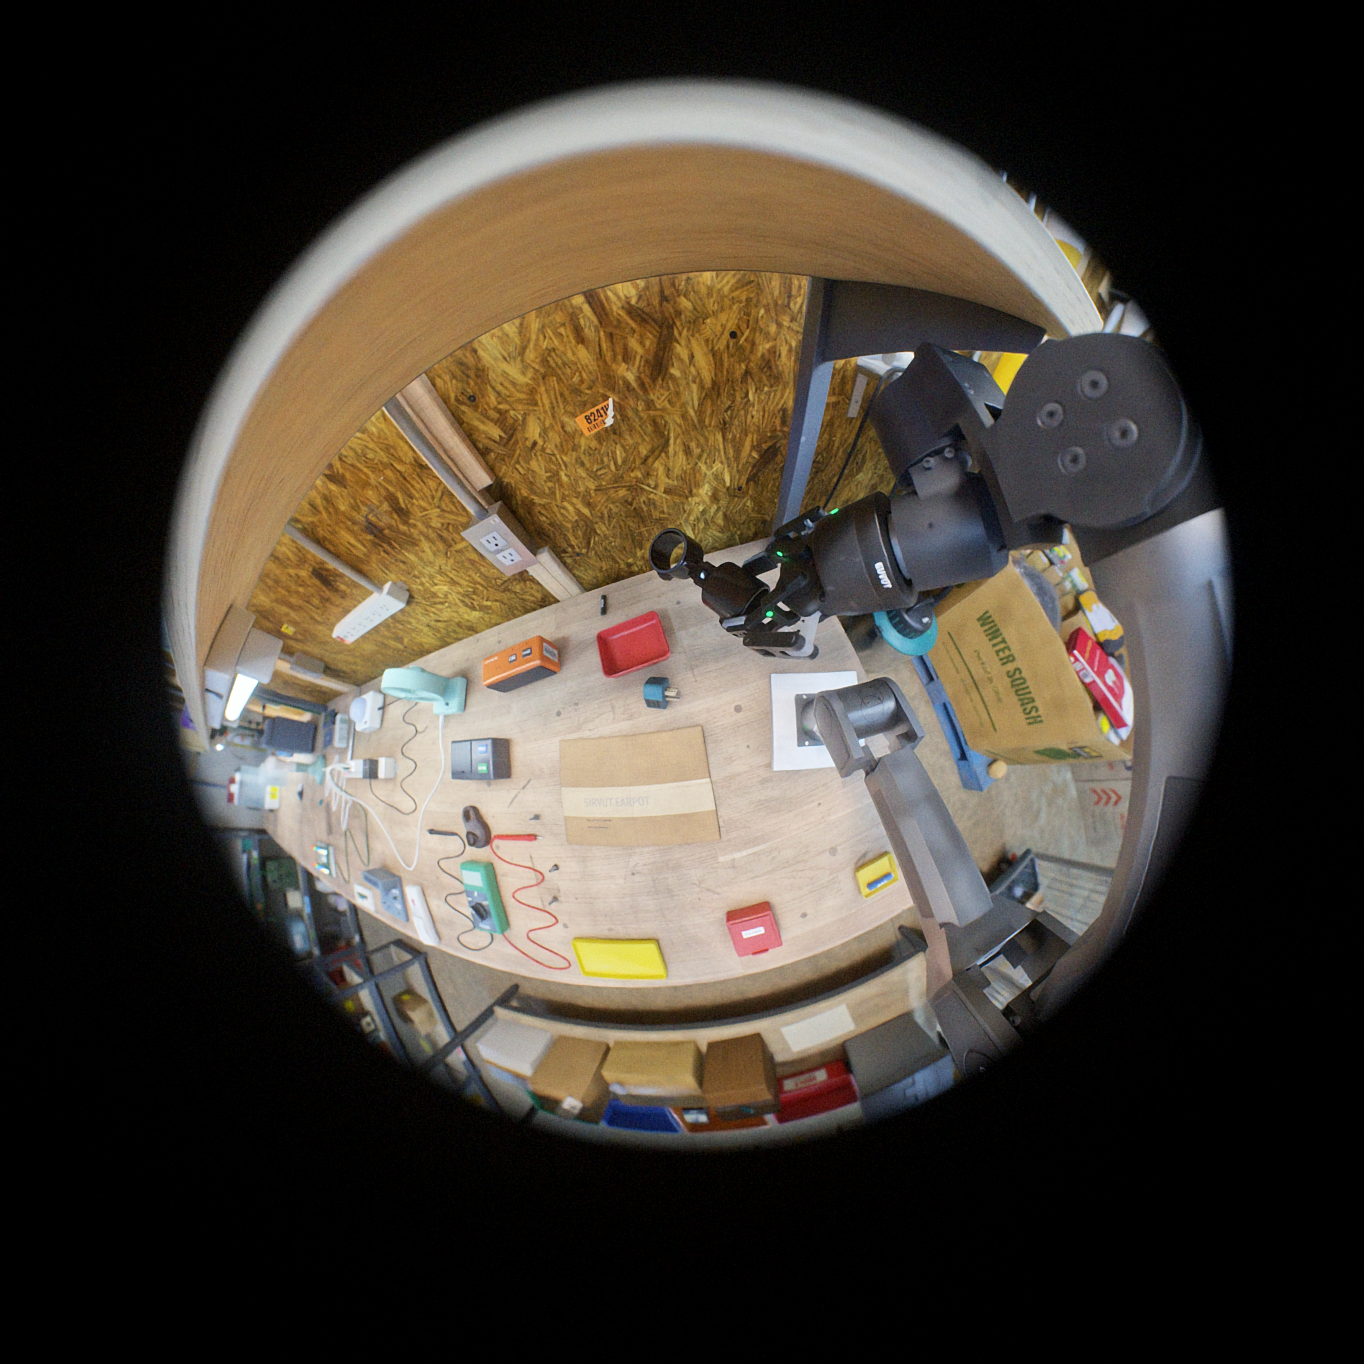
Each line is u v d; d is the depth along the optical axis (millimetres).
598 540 449
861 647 1059
